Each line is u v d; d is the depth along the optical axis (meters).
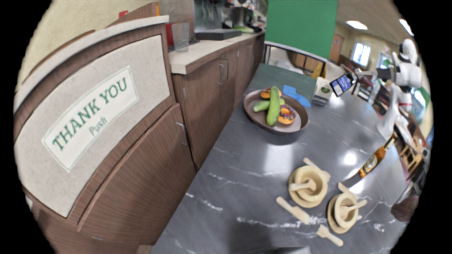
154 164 0.464
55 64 0.074
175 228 0.238
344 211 0.211
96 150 0.234
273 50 5.199
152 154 0.443
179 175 0.688
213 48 0.640
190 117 0.652
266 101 0.553
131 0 0.528
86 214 0.164
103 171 0.257
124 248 0.367
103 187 0.243
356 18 1.930
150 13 0.288
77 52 0.117
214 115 0.975
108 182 0.259
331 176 0.328
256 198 0.304
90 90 0.189
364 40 2.909
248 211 0.279
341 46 5.039
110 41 0.189
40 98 0.060
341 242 0.152
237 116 0.538
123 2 0.481
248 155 0.404
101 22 0.427
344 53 5.197
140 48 0.286
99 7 0.334
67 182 0.135
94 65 0.178
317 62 2.984
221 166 0.375
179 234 0.228
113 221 0.259
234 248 0.210
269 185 0.330
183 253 0.193
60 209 0.086
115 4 0.434
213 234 0.236
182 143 0.630
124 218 0.313
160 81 0.415
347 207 0.213
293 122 0.521
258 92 0.629
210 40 0.888
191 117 0.661
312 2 0.868
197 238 0.226
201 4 0.784
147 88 0.370
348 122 0.543
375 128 0.514
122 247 0.354
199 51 0.585
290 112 0.514
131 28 0.217
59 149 0.122
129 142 0.348
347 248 0.129
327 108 0.626
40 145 0.066
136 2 0.580
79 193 0.170
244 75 1.594
